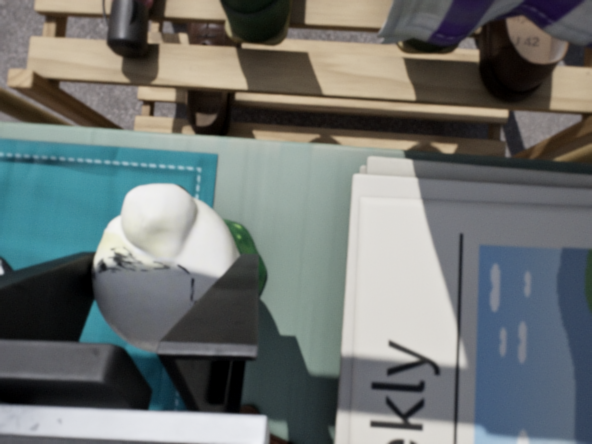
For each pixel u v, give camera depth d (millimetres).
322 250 246
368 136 872
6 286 134
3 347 87
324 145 251
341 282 245
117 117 1052
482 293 215
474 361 213
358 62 547
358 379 216
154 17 570
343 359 218
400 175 226
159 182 254
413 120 1009
